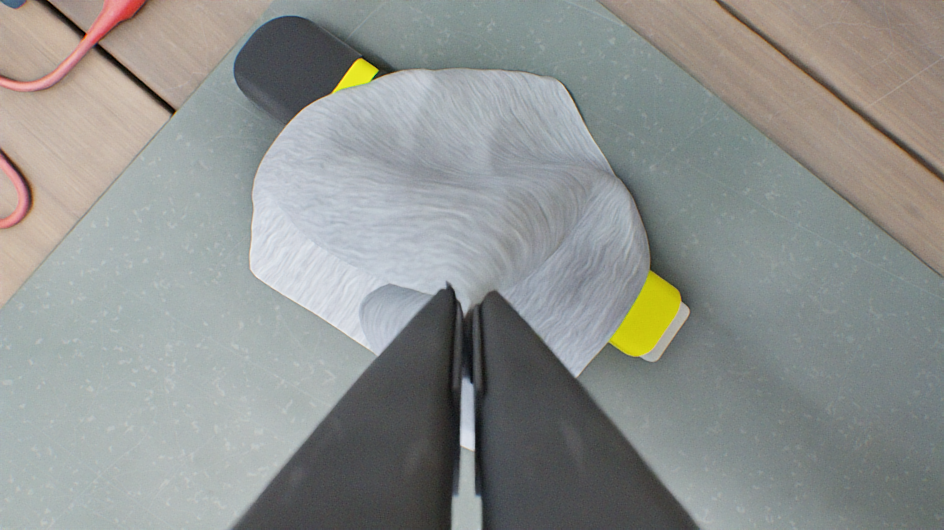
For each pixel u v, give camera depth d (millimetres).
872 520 245
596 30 260
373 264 177
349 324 253
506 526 77
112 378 254
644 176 256
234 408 252
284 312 255
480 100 241
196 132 260
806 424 248
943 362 249
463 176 206
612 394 250
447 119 233
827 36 262
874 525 245
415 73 234
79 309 256
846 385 249
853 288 251
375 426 94
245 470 251
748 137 256
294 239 253
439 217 165
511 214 171
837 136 259
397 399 101
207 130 260
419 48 261
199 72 265
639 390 250
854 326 250
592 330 233
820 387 249
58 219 263
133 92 266
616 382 250
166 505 250
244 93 241
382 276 175
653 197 255
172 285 256
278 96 238
